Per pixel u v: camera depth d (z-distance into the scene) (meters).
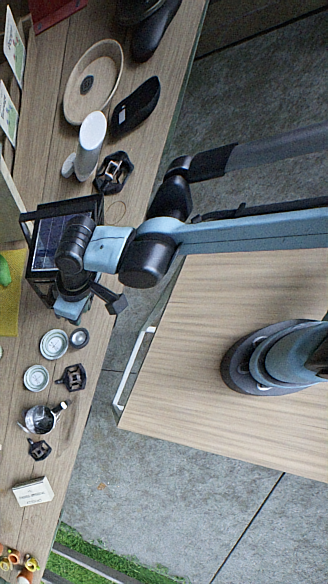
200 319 0.503
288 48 0.823
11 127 0.570
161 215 0.232
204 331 0.504
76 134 0.557
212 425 0.536
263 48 0.848
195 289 0.495
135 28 0.470
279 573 1.193
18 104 0.577
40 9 0.520
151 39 0.446
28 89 0.564
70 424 0.738
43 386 0.737
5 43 0.495
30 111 0.591
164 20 0.433
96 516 1.623
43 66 0.557
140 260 0.242
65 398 0.726
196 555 1.366
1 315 0.764
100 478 1.543
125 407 0.618
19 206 0.551
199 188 1.009
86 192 0.574
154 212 0.238
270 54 0.844
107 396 1.399
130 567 1.550
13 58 0.519
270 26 0.828
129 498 1.480
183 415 0.559
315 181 0.861
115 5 0.476
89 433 1.507
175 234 0.225
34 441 0.819
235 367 0.463
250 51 0.863
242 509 1.205
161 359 0.554
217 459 1.207
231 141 0.935
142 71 0.479
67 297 0.361
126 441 1.407
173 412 0.568
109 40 0.474
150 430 0.602
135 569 1.550
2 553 1.041
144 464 1.387
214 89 0.925
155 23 0.436
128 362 1.209
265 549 1.197
